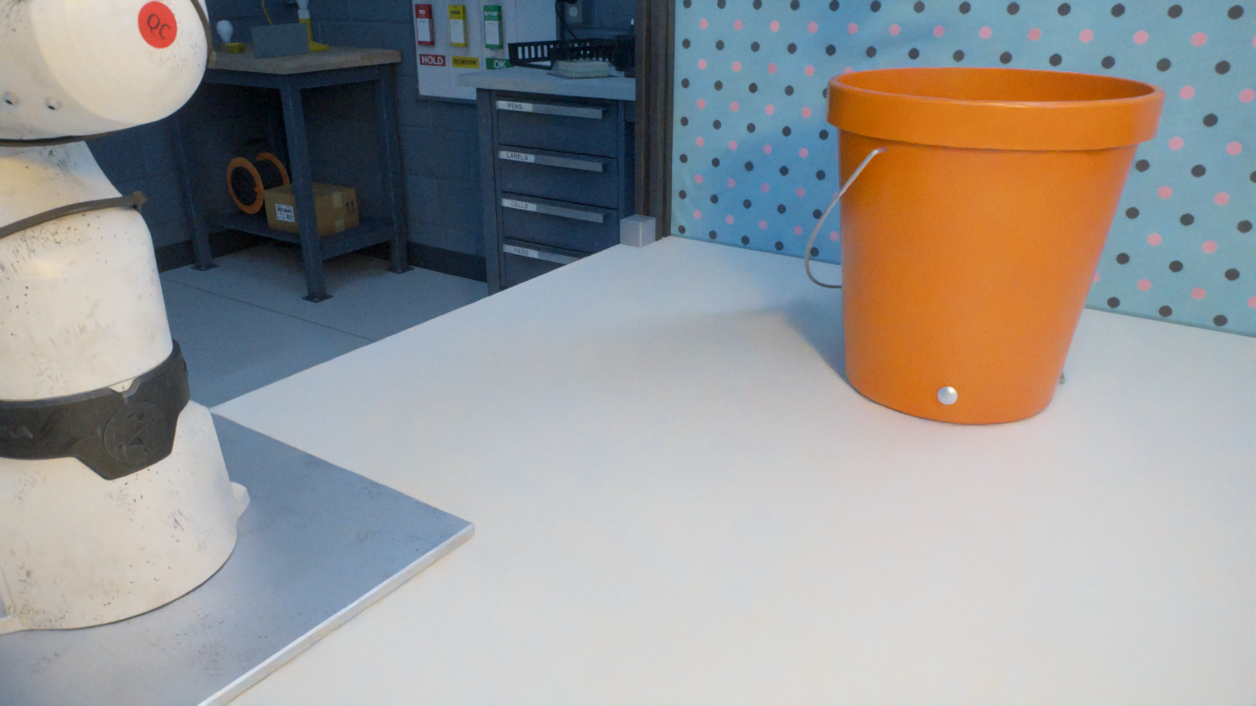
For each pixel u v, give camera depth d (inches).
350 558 23.89
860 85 34.04
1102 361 36.53
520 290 45.01
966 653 21.05
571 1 120.65
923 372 31.01
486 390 34.34
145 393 21.10
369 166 157.08
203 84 155.48
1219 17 36.11
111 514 21.23
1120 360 36.61
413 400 33.58
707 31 48.70
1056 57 39.76
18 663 20.34
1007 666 20.65
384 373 35.84
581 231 101.66
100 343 20.16
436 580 23.68
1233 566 24.04
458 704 19.68
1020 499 27.12
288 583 22.93
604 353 37.58
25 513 20.64
